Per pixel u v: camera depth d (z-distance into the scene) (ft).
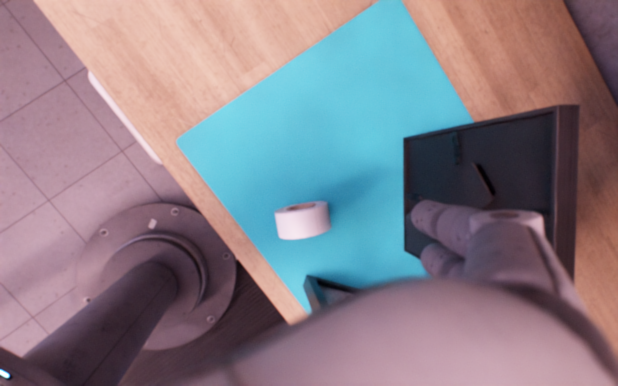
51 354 1.646
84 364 1.687
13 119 3.377
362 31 1.119
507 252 0.179
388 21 1.133
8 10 3.312
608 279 1.382
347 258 1.159
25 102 3.387
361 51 1.123
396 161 1.169
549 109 0.578
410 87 1.162
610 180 1.353
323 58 1.101
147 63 1.019
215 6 1.044
